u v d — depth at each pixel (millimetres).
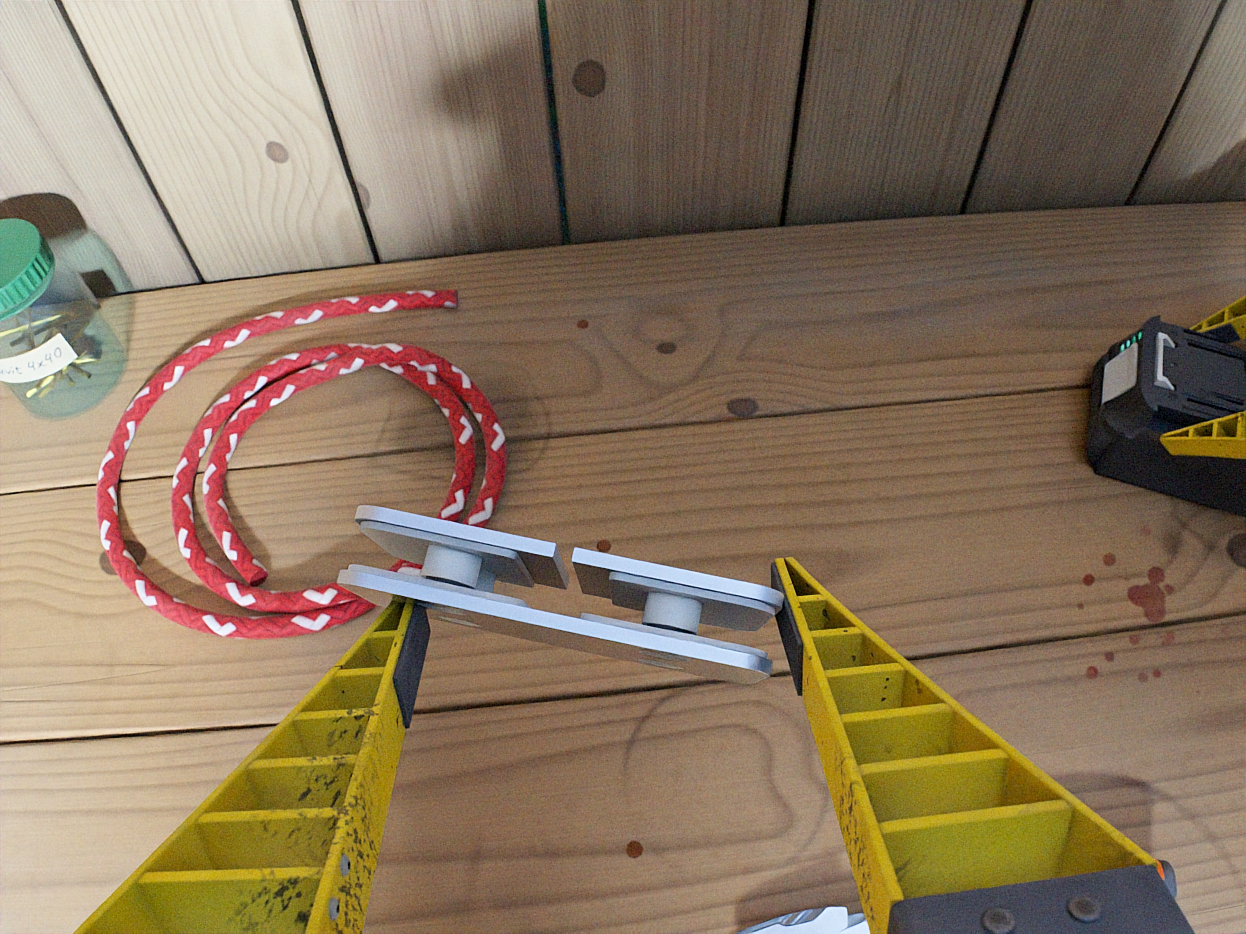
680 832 416
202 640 470
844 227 621
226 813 150
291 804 165
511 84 516
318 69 508
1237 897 391
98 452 535
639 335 573
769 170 588
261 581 486
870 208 623
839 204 618
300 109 513
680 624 196
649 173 581
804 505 506
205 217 568
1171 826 410
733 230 629
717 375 555
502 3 474
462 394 539
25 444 540
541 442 532
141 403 540
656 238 618
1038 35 518
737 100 541
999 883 145
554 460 525
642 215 610
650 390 550
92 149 514
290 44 478
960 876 144
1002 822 139
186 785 430
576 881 406
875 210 625
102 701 452
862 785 147
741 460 523
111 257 584
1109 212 628
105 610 480
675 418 539
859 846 145
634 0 480
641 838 415
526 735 442
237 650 467
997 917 121
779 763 432
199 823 149
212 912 141
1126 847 130
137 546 500
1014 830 140
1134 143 592
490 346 571
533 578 229
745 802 423
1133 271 597
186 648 468
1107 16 509
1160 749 429
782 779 428
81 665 463
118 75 477
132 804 425
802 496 510
